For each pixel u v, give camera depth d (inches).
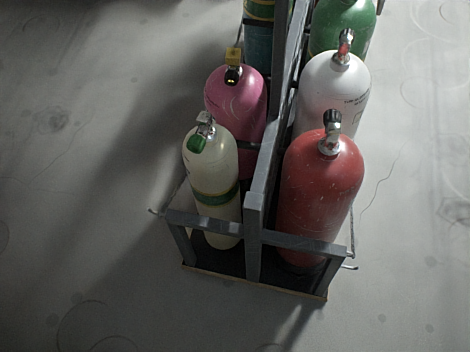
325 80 39.65
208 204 43.78
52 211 61.89
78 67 77.72
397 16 82.92
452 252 56.89
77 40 81.68
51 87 75.21
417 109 70.27
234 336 51.93
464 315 52.50
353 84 39.41
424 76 74.20
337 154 34.06
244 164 54.35
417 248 57.33
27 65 78.36
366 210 60.59
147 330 52.59
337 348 50.87
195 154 37.27
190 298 54.56
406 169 64.09
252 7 57.93
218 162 37.35
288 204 39.13
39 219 61.25
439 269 55.69
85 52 79.81
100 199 62.75
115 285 55.75
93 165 66.03
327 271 43.79
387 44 78.77
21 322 53.53
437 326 51.89
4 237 59.88
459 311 52.77
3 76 76.99
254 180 36.54
